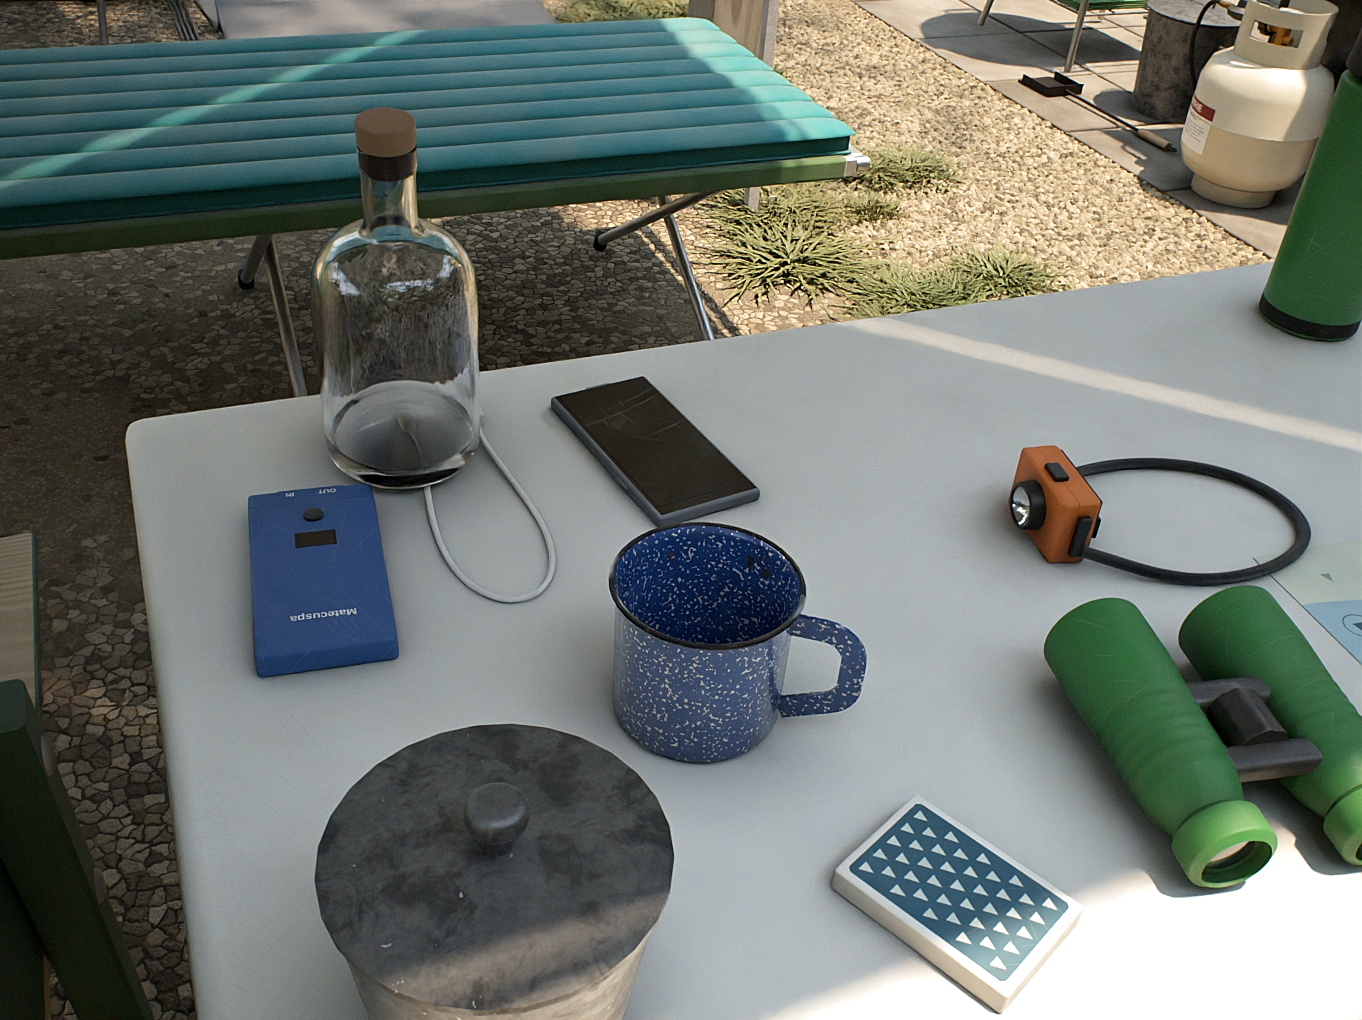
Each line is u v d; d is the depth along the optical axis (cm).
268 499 75.4
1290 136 306.9
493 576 73.8
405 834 45.5
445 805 46.6
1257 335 104.3
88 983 86.8
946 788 63.3
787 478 83.6
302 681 66.1
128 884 144.0
